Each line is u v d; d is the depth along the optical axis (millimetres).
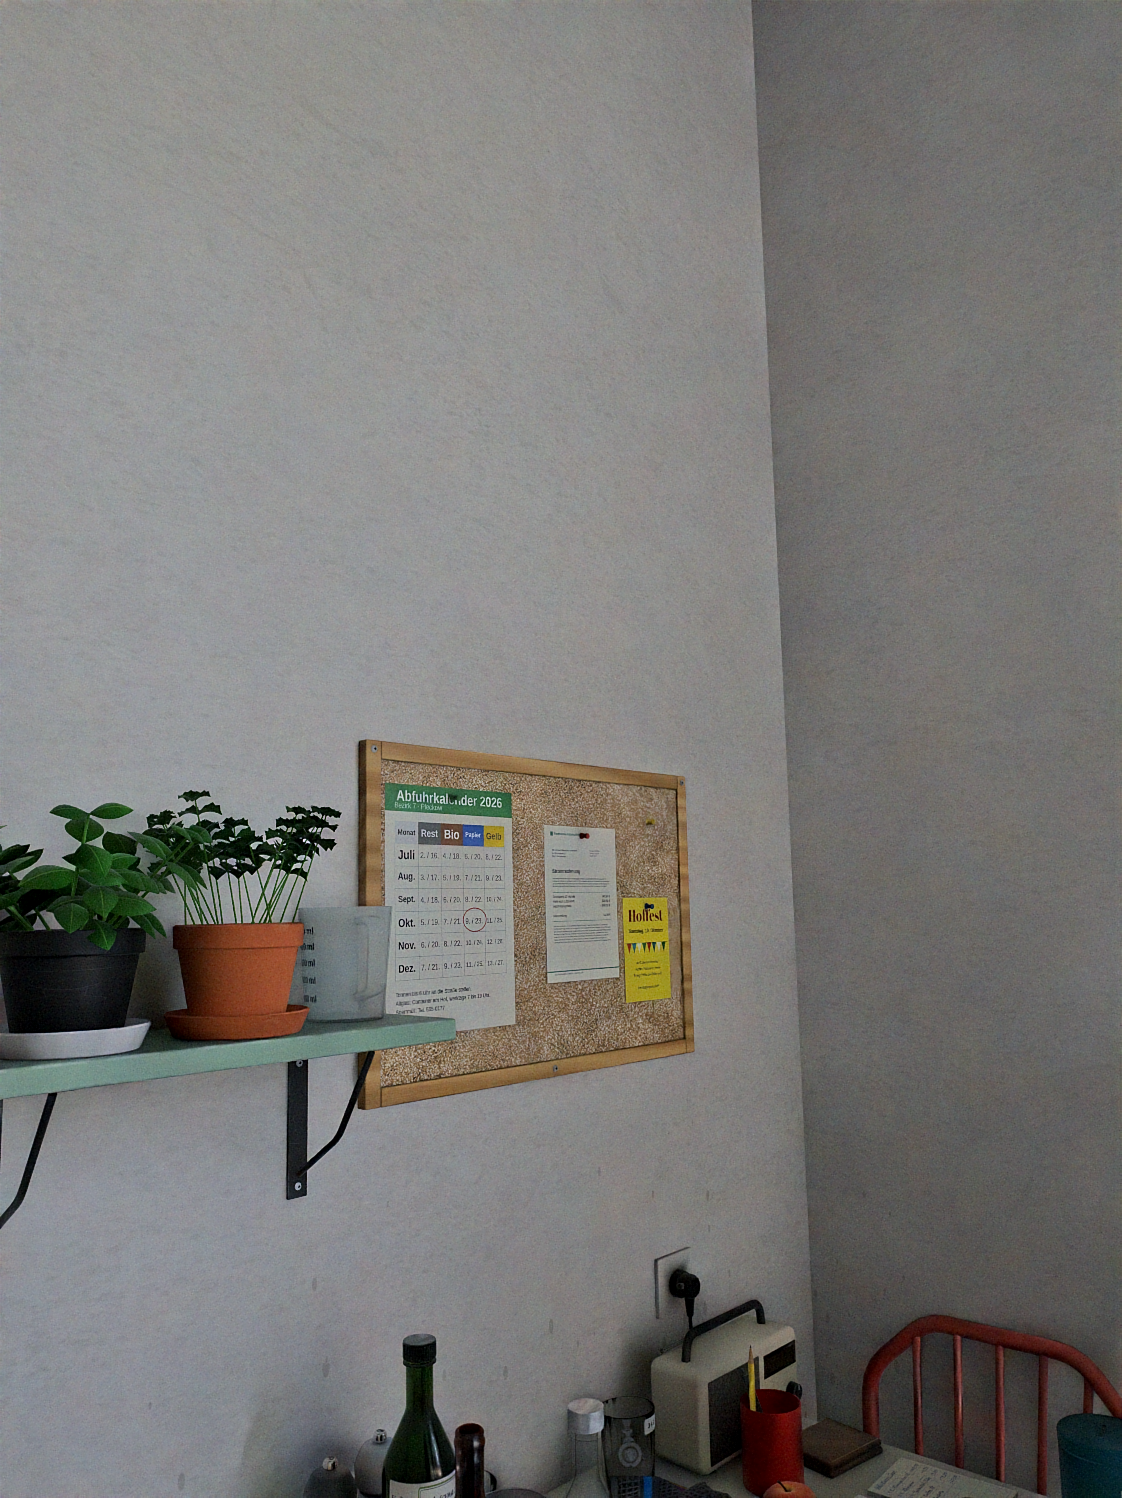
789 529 2072
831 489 2020
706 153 2053
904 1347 1726
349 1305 1249
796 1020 1970
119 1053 926
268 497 1283
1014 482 1796
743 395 2059
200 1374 1116
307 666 1298
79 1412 1029
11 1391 990
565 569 1646
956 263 1894
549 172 1715
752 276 2127
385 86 1484
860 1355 1847
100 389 1148
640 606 1768
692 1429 1450
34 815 1056
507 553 1560
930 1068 1808
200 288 1246
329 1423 1216
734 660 1946
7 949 908
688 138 2013
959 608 1840
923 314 1927
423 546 1448
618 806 1659
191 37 1272
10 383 1082
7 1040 891
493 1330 1396
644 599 1777
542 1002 1502
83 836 883
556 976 1524
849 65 2069
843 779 1956
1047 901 1707
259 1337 1167
